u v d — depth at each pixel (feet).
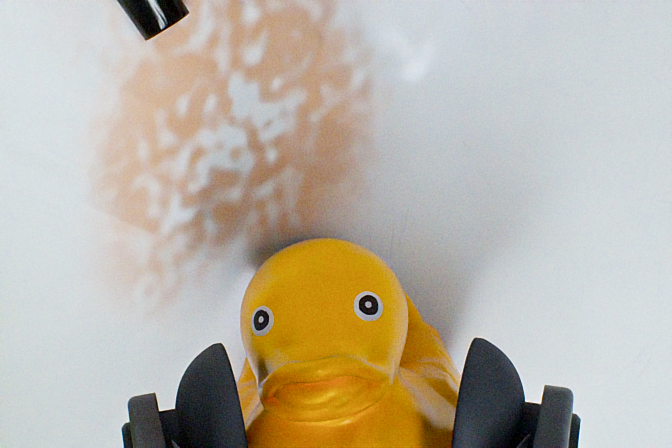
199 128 0.824
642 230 0.856
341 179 0.841
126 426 0.619
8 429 0.930
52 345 0.899
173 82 0.813
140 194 0.845
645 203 0.847
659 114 0.820
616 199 0.846
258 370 0.663
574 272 0.870
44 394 0.917
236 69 0.807
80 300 0.883
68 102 0.819
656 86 0.811
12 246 0.865
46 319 0.890
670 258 0.865
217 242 0.862
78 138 0.830
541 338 0.893
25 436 0.933
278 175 0.839
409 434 0.645
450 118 0.822
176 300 0.882
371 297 0.660
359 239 0.861
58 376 0.910
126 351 0.901
